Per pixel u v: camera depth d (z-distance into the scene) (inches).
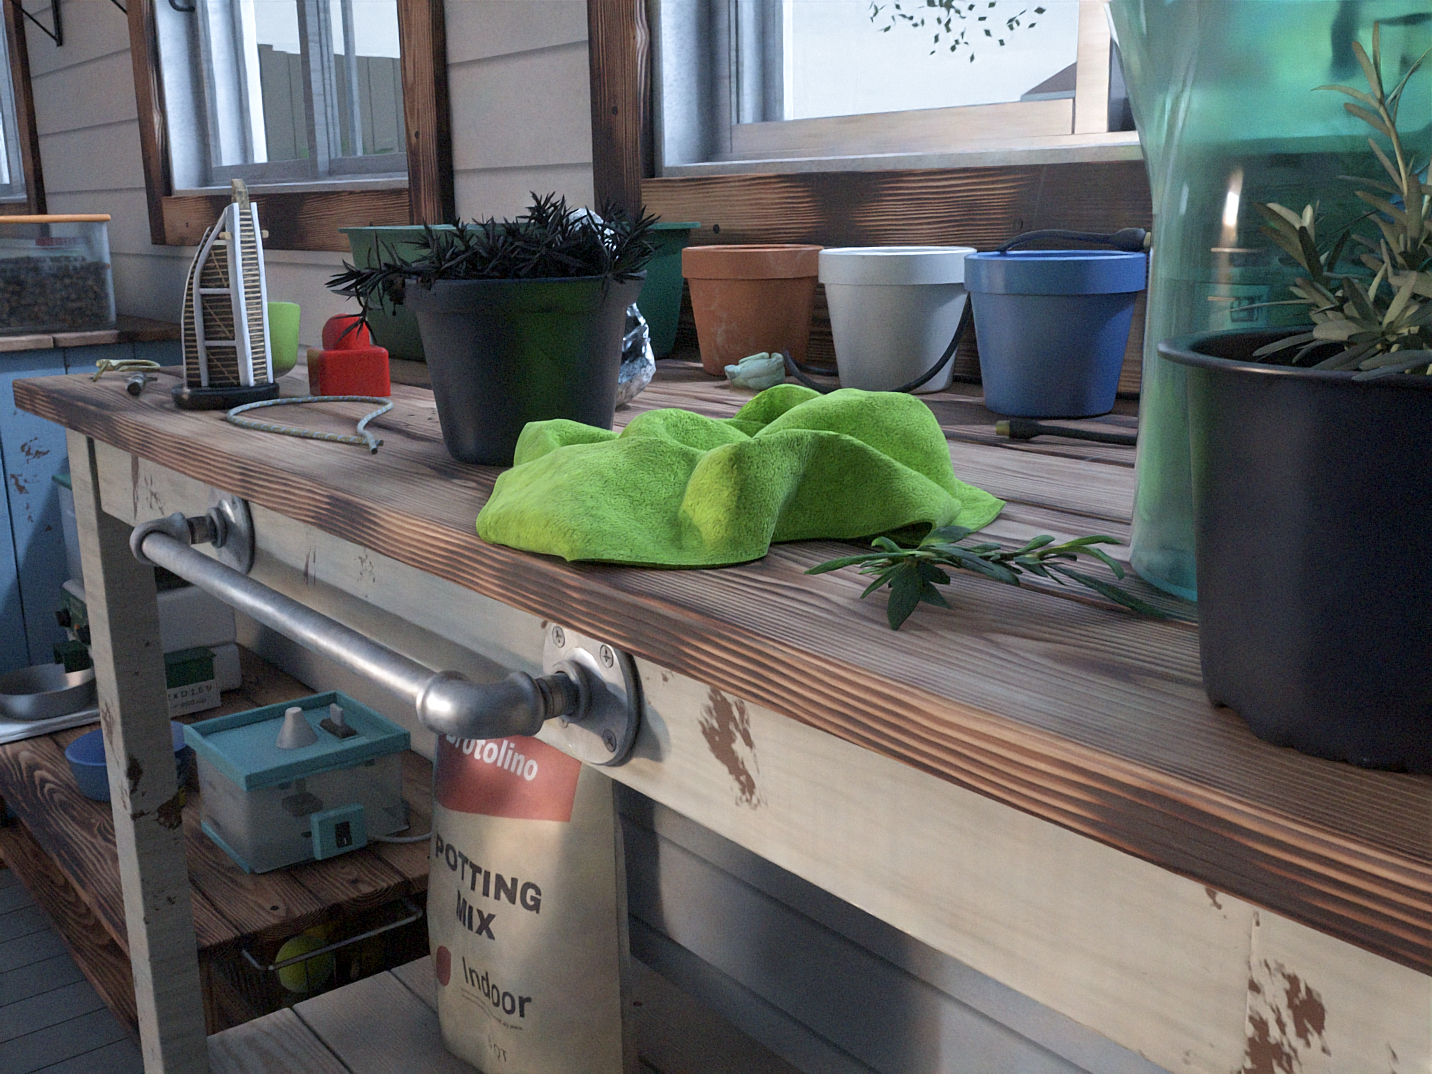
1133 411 34.04
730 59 51.39
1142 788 12.99
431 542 23.51
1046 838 15.84
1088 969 15.66
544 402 27.80
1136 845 13.14
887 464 21.59
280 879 61.93
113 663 45.14
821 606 18.28
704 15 51.82
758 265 40.02
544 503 21.25
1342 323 12.56
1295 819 11.90
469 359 27.54
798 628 17.37
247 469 29.65
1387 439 11.86
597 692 22.27
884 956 49.13
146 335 90.76
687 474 22.19
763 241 47.07
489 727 21.40
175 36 90.86
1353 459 12.06
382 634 29.01
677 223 45.20
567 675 23.47
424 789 71.18
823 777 18.71
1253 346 15.24
